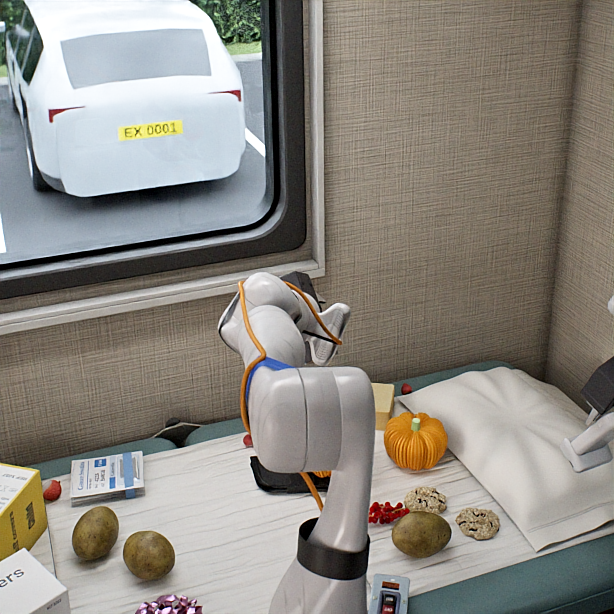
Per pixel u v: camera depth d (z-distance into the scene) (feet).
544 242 6.712
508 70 6.068
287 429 2.499
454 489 5.281
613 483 5.144
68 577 4.693
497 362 6.585
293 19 5.374
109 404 5.894
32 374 5.624
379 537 4.926
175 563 4.772
